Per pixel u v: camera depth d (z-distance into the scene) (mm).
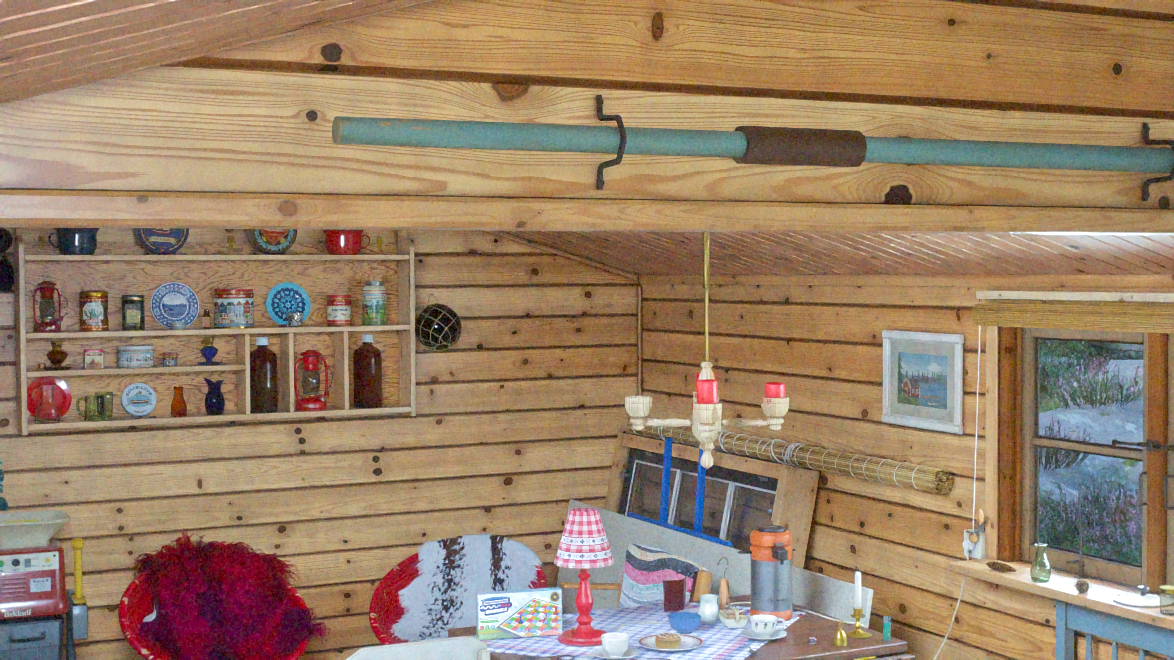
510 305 6837
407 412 6520
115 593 6115
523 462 6885
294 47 1643
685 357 6759
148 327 6135
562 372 6959
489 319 6796
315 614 6481
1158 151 2129
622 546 6447
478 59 1737
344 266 6486
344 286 6489
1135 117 2183
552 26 1776
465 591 6388
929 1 2015
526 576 6263
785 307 6038
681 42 1852
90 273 6031
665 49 1842
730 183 1888
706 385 4588
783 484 5781
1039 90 2102
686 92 1865
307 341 6424
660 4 1838
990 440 4960
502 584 6352
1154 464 4386
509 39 1753
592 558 4532
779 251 5518
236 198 1605
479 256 6765
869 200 1981
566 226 1779
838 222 1942
